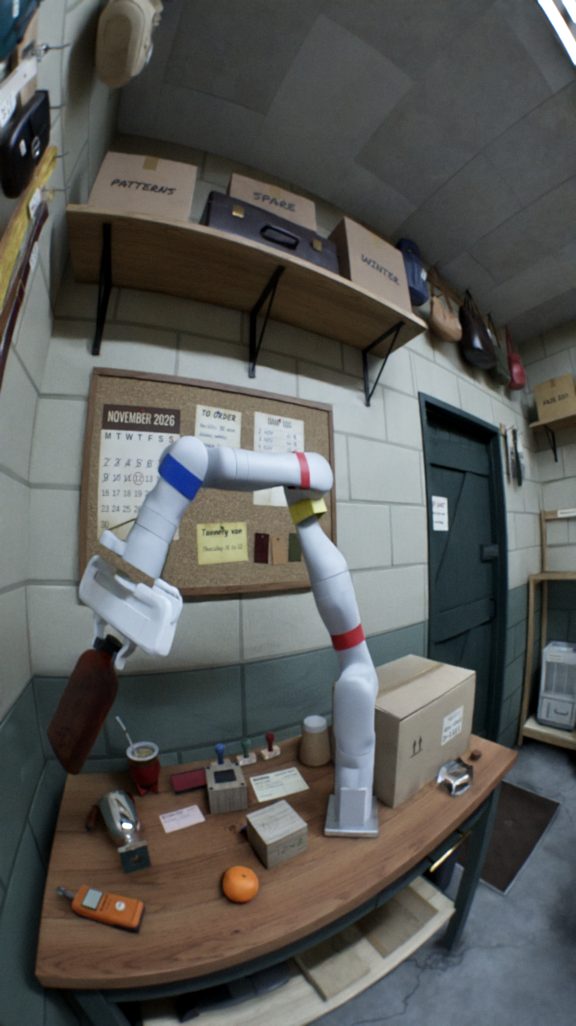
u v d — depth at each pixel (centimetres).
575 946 35.2
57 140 40.8
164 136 93.3
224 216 75.9
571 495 195.1
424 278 139.2
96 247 68.5
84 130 53.1
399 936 63.3
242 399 102.6
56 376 76.4
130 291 88.1
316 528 73.7
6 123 21.2
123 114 78.2
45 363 74.7
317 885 44.4
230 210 77.0
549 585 209.8
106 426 81.9
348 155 108.8
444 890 93.2
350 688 61.7
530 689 201.1
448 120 82.9
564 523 200.4
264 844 50.0
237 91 79.7
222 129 95.3
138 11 25.5
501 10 31.3
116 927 29.0
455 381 167.4
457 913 66.6
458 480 173.9
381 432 133.0
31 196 32.5
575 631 183.9
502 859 97.4
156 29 49.5
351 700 61.3
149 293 91.1
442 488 165.3
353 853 51.8
